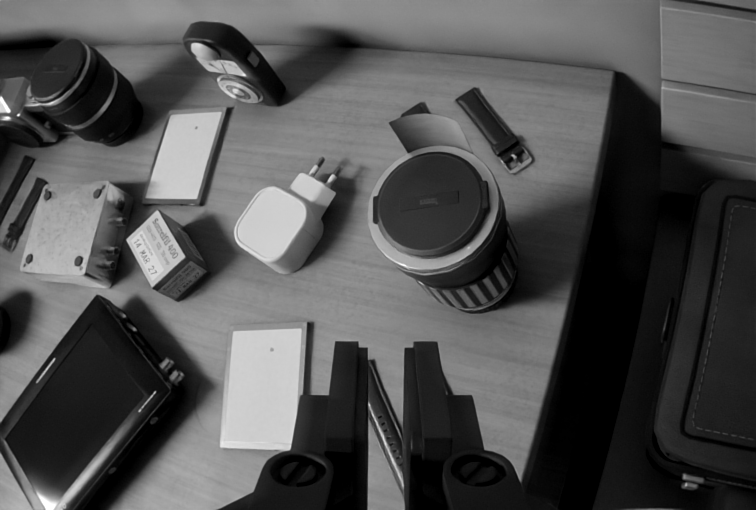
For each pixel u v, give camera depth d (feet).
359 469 0.411
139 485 1.845
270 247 1.838
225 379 1.850
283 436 1.744
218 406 1.849
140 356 1.857
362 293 1.826
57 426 1.879
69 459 1.829
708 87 1.656
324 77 2.104
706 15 1.370
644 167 2.307
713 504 1.762
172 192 2.124
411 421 0.423
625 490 2.164
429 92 1.966
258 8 2.061
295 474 0.386
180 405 1.887
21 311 2.211
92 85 2.022
